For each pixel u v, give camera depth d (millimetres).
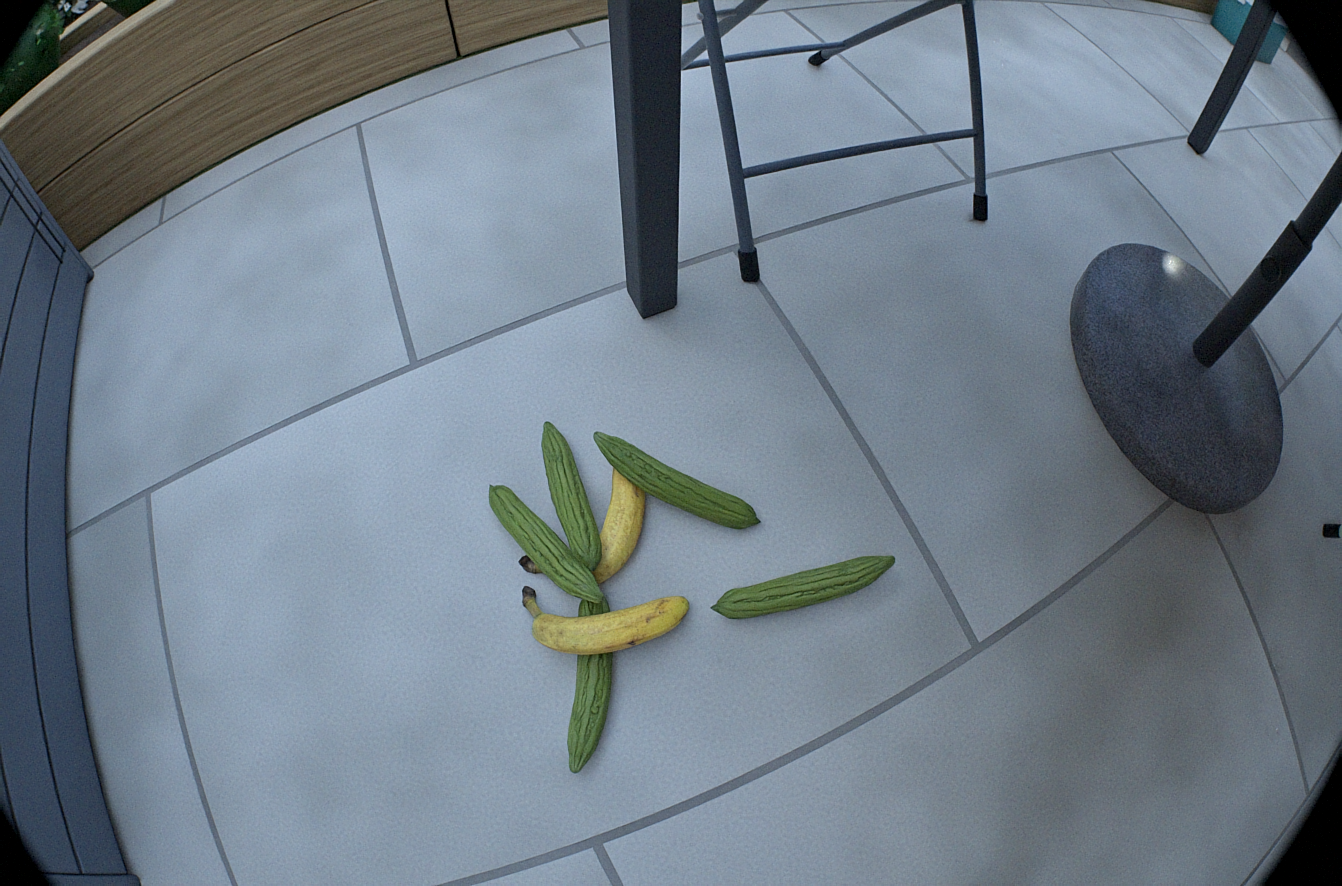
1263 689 607
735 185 814
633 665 682
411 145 1050
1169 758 590
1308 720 567
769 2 1266
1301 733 561
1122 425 758
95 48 710
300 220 981
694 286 894
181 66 856
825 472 775
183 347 876
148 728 621
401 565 730
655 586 720
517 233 943
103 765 587
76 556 719
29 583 580
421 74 1157
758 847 593
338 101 1122
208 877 541
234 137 1055
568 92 1100
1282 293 935
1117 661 656
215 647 677
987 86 1146
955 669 669
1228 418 732
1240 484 695
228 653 675
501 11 1117
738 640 693
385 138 1064
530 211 962
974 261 921
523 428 804
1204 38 1533
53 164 815
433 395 826
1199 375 759
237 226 988
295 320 887
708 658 685
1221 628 657
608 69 1132
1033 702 644
